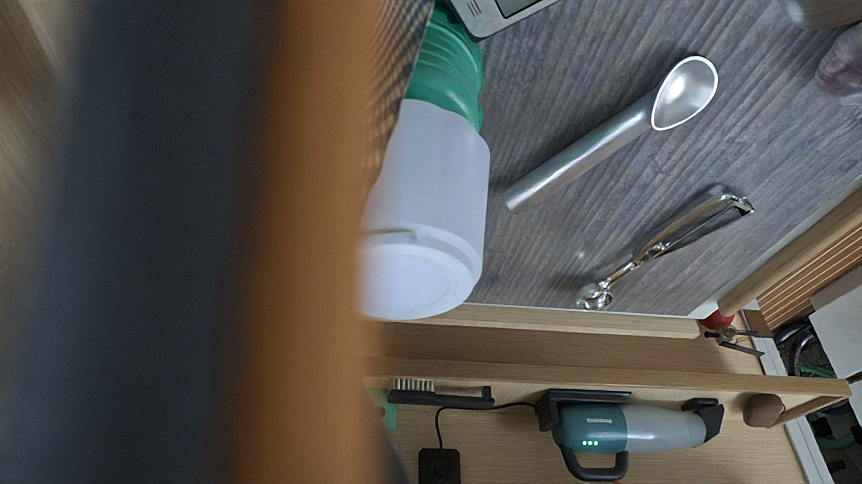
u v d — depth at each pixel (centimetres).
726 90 38.2
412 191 23.9
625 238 53.4
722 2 32.6
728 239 53.9
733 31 34.3
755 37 34.7
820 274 215.7
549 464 109.7
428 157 25.0
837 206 49.8
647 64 36.2
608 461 112.1
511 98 38.4
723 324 129.4
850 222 48.6
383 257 23.8
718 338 129.0
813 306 229.8
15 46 17.4
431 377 91.2
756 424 111.4
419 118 25.9
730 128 41.3
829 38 34.9
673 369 127.5
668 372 99.3
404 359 92.1
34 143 21.0
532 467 108.8
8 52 17.6
